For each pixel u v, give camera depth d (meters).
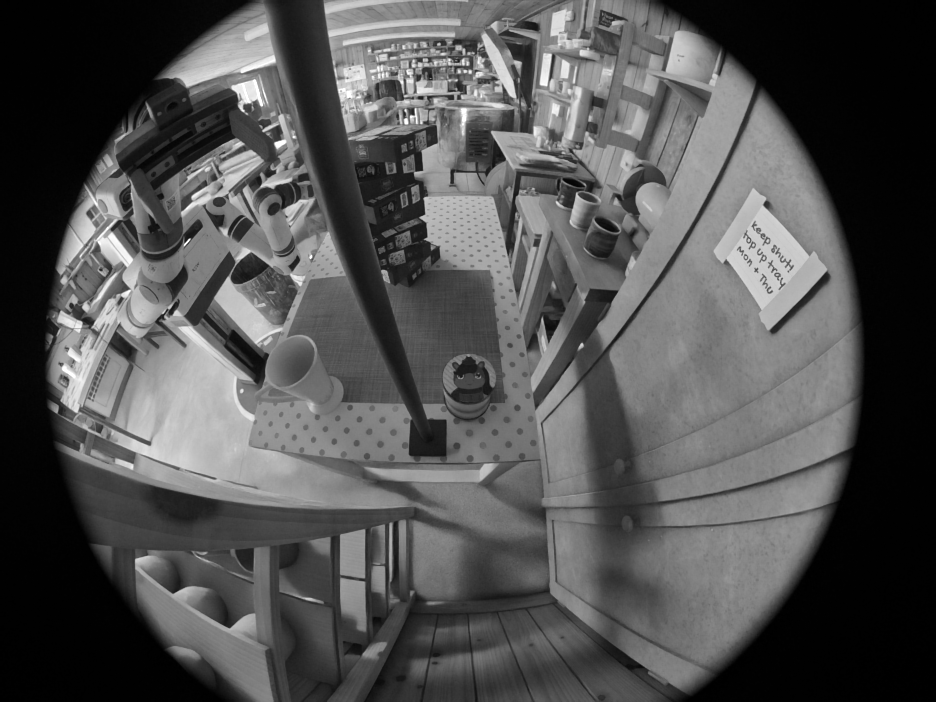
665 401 0.371
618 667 0.261
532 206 1.108
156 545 0.070
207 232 0.528
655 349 0.400
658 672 0.169
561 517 0.780
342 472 0.750
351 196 0.085
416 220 0.493
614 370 0.544
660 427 0.380
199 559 0.320
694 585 0.210
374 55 2.943
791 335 0.137
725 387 0.241
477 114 1.777
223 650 0.123
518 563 0.913
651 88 0.485
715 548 0.201
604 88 0.547
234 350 0.947
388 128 0.365
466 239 0.691
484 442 0.420
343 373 0.484
